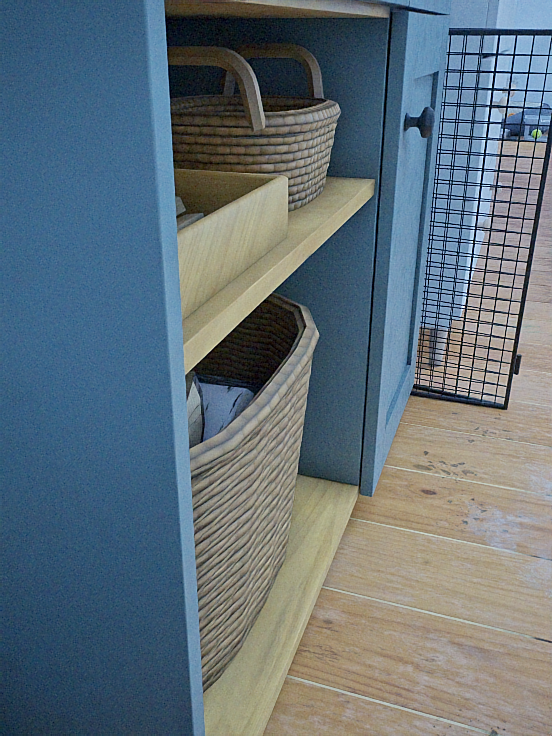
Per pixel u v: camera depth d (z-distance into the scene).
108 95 0.310
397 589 0.919
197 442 0.703
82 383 0.382
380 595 0.909
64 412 0.395
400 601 0.899
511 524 1.041
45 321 0.373
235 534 0.629
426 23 0.859
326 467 1.003
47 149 0.331
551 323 1.763
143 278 0.342
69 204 0.339
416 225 1.098
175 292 0.353
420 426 1.300
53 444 0.408
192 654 0.451
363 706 0.759
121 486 0.404
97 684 0.488
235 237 0.473
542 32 1.035
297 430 0.759
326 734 0.729
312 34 0.776
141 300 0.348
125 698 0.484
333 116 0.684
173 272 0.348
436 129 1.100
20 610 0.483
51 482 0.422
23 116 0.328
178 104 0.740
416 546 0.996
